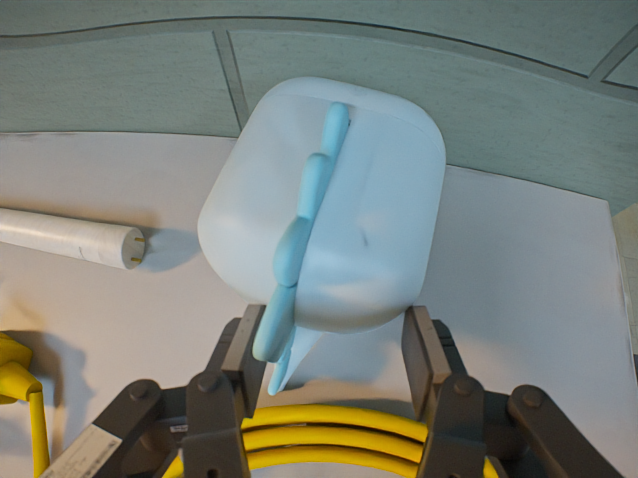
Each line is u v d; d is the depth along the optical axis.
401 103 0.121
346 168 0.109
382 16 0.137
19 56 0.175
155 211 0.221
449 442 0.060
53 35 0.159
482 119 0.185
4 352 0.159
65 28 0.155
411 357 0.109
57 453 0.162
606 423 0.160
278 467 0.163
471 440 0.064
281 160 0.111
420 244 0.110
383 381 0.179
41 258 0.210
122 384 0.179
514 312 0.190
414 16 0.133
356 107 0.119
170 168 0.233
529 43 0.129
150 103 0.219
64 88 0.205
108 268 0.206
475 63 0.150
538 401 0.069
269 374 0.182
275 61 0.174
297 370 0.182
